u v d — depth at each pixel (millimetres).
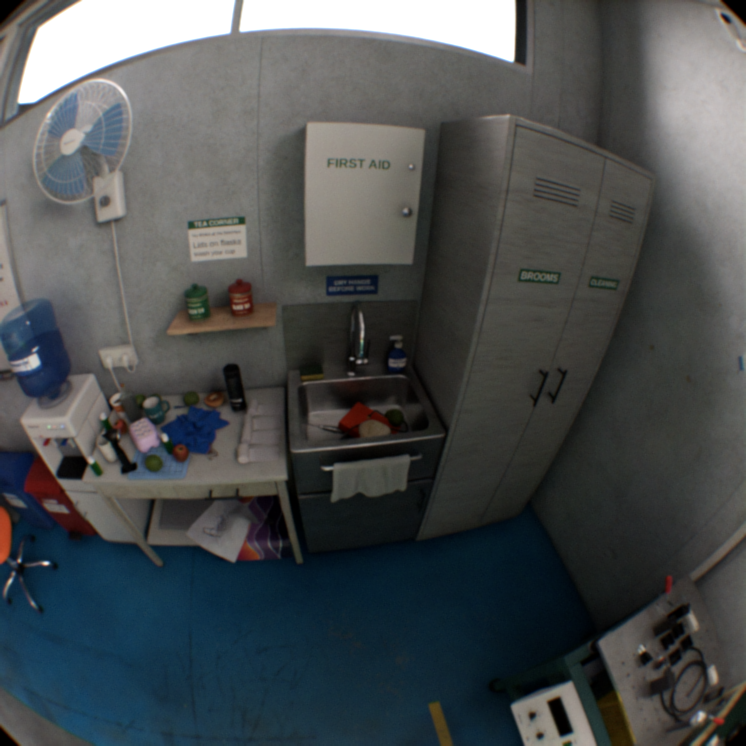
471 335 1008
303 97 870
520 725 595
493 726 871
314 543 1480
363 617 1354
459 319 1077
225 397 1416
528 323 1014
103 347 1189
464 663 1157
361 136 868
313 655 1179
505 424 1274
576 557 1462
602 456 1346
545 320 1022
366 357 1445
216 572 1455
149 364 1298
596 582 1284
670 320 950
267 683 1035
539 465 1529
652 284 1011
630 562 1096
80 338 1139
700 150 605
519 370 1123
